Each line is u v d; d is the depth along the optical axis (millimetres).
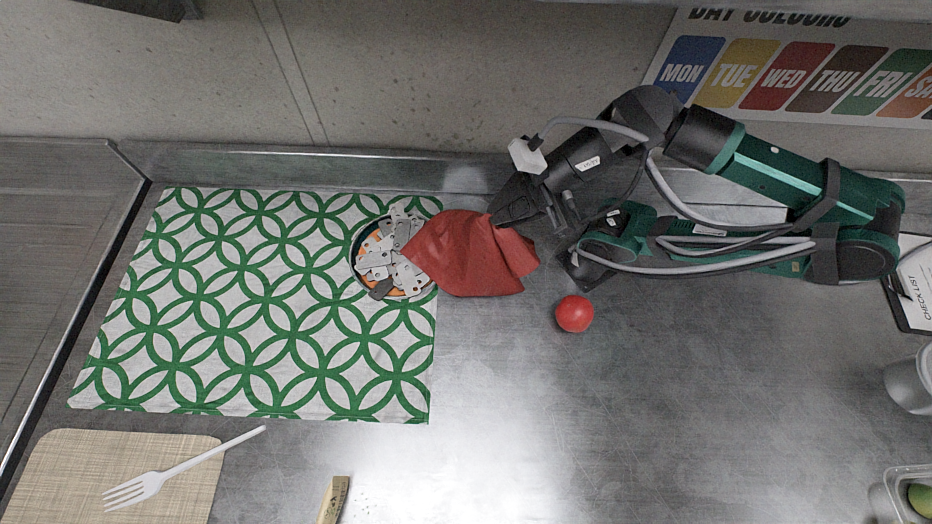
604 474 570
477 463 574
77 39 543
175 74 592
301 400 608
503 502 552
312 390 616
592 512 548
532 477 567
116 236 739
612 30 510
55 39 544
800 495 561
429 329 664
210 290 689
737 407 616
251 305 677
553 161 467
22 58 572
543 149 710
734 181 410
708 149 395
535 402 614
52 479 551
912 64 527
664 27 503
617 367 641
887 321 686
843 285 717
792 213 409
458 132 680
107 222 750
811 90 572
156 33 533
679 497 558
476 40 530
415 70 574
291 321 666
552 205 495
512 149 435
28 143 712
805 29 492
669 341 663
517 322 673
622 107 398
